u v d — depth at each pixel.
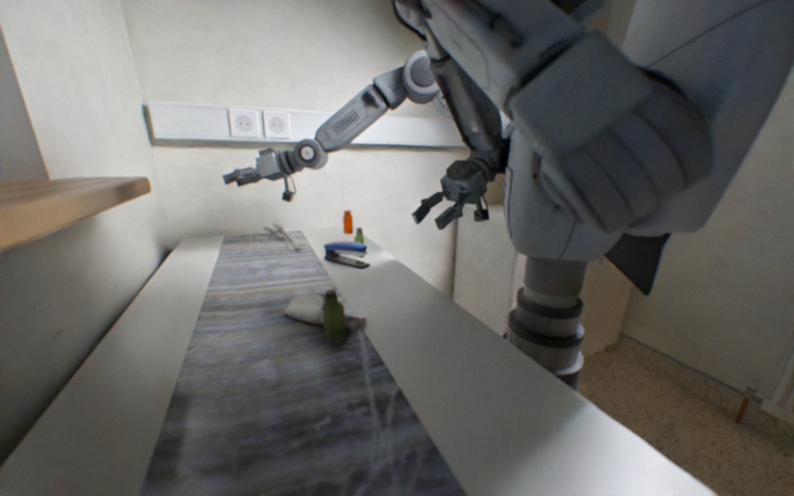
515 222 0.435
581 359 0.628
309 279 0.718
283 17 1.018
